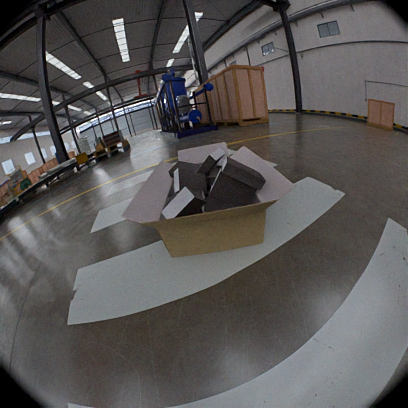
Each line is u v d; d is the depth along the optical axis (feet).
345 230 1.001
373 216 0.989
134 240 1.440
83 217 2.108
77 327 0.601
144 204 1.160
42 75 7.701
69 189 4.413
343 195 1.407
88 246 1.431
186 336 0.635
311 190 1.640
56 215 2.490
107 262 1.197
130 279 1.023
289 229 1.208
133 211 1.040
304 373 0.313
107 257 1.258
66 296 0.825
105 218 1.935
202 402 0.286
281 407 0.190
